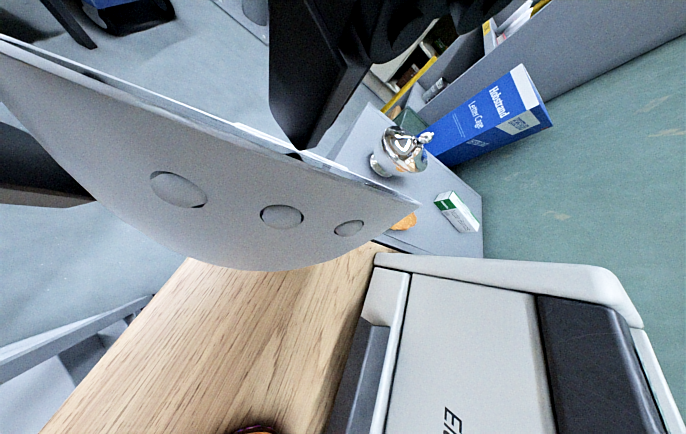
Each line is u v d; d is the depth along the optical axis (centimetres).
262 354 15.6
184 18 86.7
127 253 58.5
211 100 84.5
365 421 12.8
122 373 11.4
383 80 149.5
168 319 13.0
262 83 102.1
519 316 10.2
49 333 40.6
